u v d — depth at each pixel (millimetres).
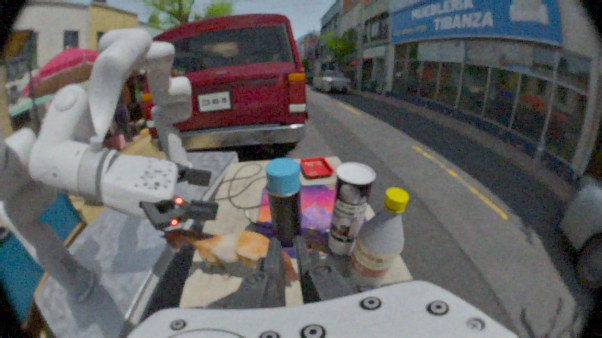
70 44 2286
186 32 1188
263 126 1623
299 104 1657
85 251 263
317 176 642
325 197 549
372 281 273
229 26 1250
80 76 1788
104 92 200
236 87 1462
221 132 1570
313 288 67
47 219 440
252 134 1623
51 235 121
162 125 573
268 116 1640
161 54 343
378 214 246
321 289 60
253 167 725
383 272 259
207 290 279
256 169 711
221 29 1251
